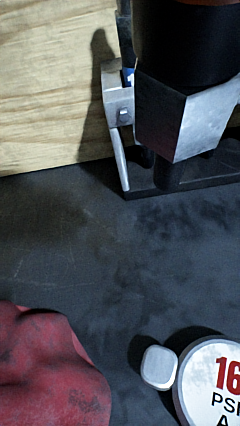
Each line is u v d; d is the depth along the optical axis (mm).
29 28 193
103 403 147
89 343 177
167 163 78
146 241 217
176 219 225
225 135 259
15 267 222
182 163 79
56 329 169
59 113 243
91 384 147
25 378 141
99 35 199
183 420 132
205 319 174
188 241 211
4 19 188
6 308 189
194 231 215
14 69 213
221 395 134
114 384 161
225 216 219
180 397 136
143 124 60
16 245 236
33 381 138
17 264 224
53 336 165
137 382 160
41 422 130
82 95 232
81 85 225
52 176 283
